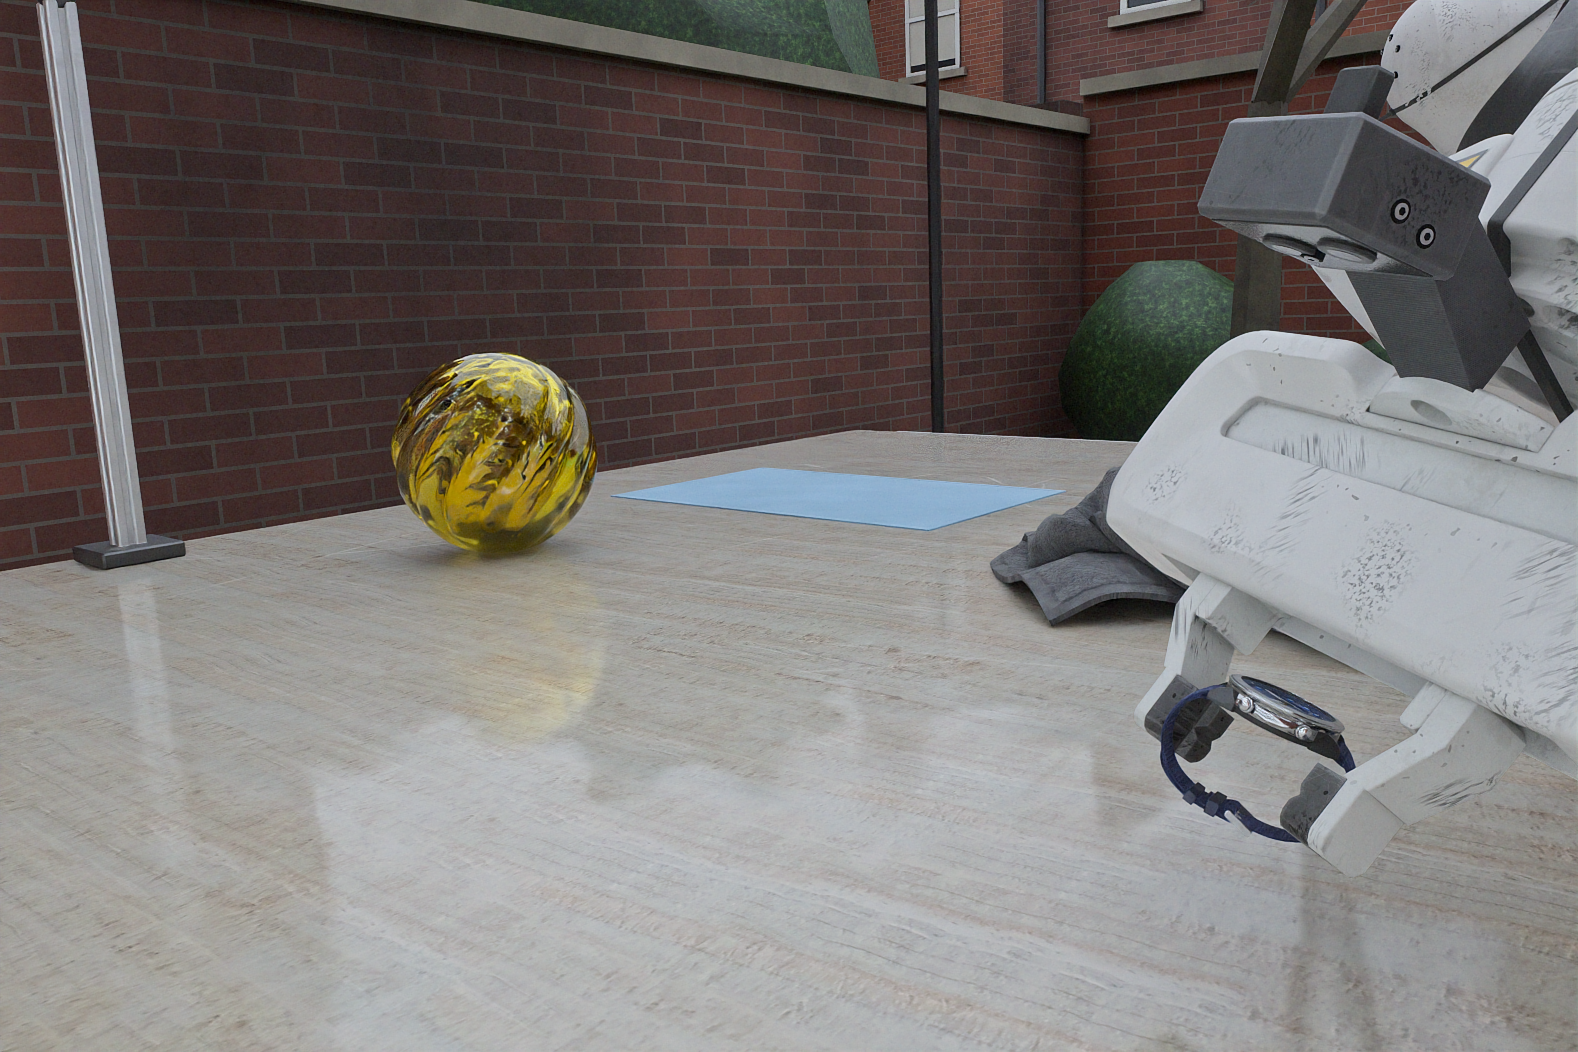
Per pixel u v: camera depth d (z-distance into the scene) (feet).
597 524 3.320
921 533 3.015
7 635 2.343
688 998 1.021
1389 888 1.161
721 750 1.590
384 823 1.400
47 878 1.292
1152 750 1.533
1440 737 0.884
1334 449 1.099
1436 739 0.885
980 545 2.842
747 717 1.714
